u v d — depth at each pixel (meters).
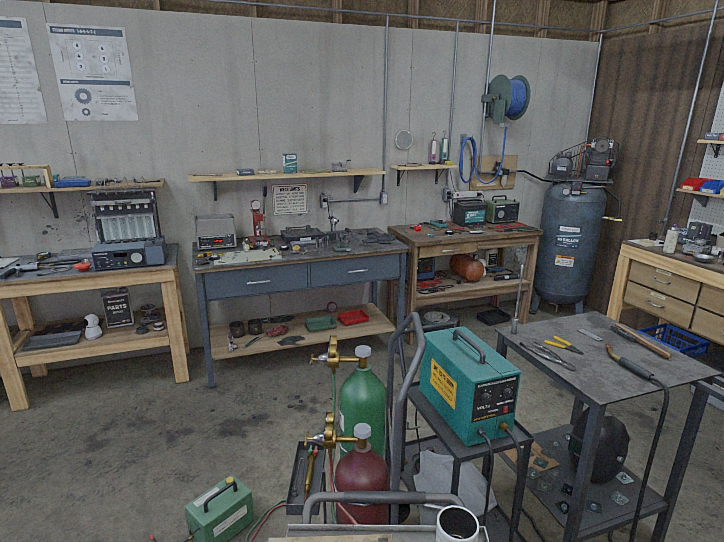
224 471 2.424
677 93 3.472
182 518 2.142
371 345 3.745
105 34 2.828
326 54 3.304
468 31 3.735
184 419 2.831
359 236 3.575
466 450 1.705
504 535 1.916
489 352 1.805
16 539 2.033
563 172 3.886
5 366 2.788
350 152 3.596
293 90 3.306
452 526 1.082
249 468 2.445
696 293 2.879
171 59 2.990
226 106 3.190
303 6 3.133
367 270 3.232
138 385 3.179
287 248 3.202
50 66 2.788
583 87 4.137
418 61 3.549
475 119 3.873
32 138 2.873
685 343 3.621
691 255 2.992
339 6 3.234
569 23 4.022
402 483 2.353
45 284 2.685
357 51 3.371
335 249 3.161
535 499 2.260
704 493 2.302
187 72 3.044
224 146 3.269
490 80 3.805
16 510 2.180
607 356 1.828
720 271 2.709
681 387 3.195
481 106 3.853
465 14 3.681
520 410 2.937
